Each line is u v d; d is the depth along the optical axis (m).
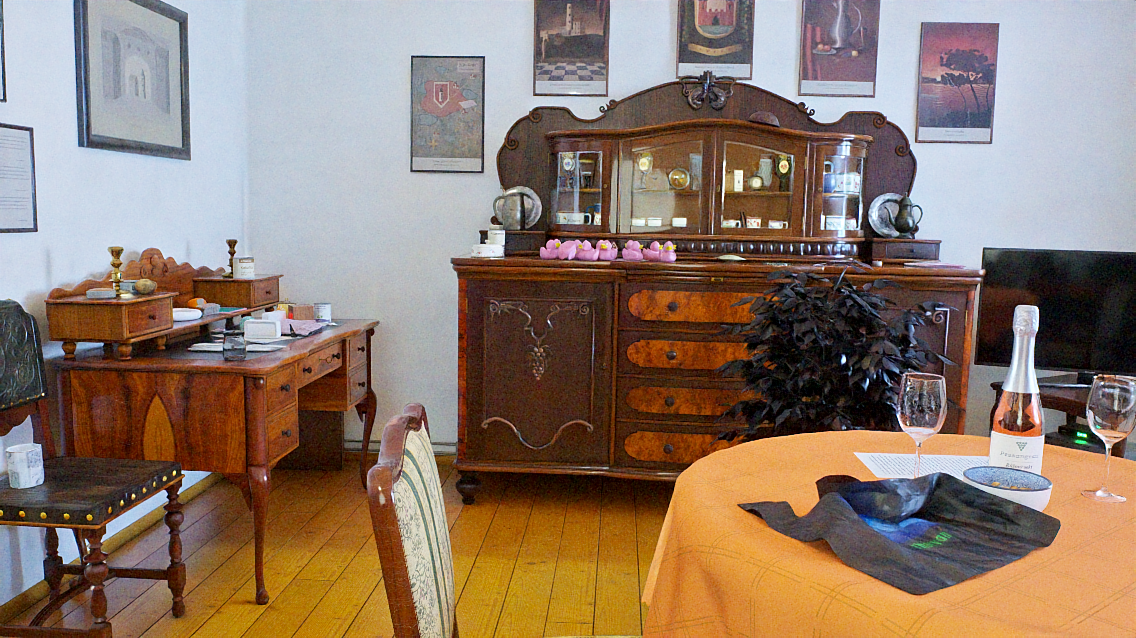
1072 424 3.833
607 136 3.689
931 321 3.451
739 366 2.378
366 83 4.101
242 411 2.633
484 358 3.571
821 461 1.674
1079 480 1.569
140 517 3.326
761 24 3.960
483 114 4.068
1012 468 1.394
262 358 2.751
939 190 4.002
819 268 3.407
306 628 2.561
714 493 1.466
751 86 3.954
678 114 4.001
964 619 0.989
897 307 3.451
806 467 1.631
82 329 2.607
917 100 3.951
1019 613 1.024
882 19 3.926
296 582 2.881
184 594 2.766
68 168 2.828
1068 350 3.622
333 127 4.135
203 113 3.755
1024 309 1.448
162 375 2.635
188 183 3.641
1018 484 1.386
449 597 1.343
